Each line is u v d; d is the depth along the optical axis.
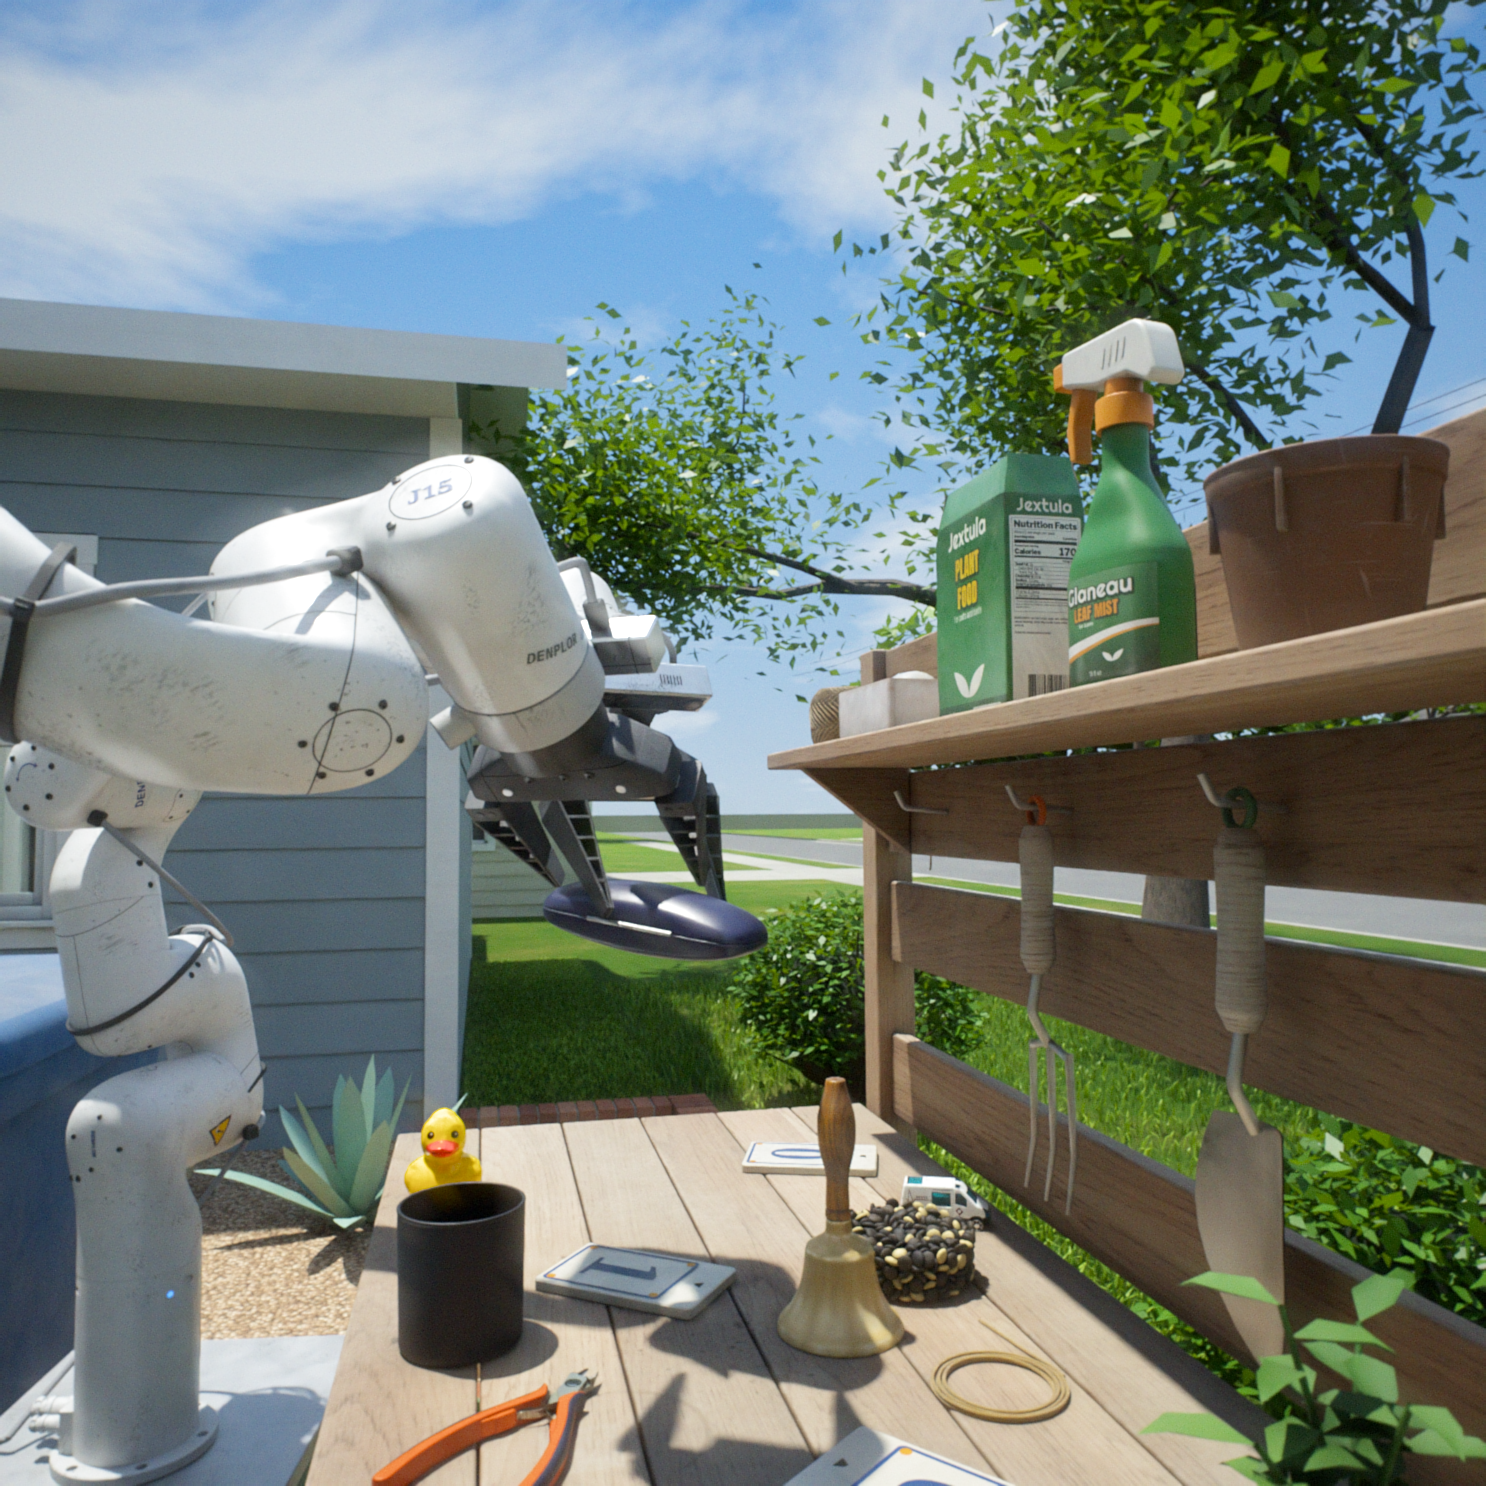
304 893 3.946
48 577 0.390
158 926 0.988
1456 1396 0.529
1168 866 0.753
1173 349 0.653
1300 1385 0.345
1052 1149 0.855
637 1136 1.180
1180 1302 0.737
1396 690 0.458
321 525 0.502
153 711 0.406
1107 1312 0.757
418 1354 0.688
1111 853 0.821
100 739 0.409
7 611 0.377
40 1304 1.332
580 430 8.765
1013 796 0.865
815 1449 0.598
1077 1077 5.126
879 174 6.805
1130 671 0.641
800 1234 0.901
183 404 3.960
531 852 0.686
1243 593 0.512
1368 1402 0.340
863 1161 1.062
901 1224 0.821
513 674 0.529
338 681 0.436
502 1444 0.603
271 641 0.420
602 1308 0.769
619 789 0.612
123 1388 0.915
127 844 0.914
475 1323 0.689
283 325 3.692
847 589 8.846
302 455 4.039
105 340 3.570
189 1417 0.952
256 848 3.919
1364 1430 0.336
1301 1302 0.629
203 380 3.778
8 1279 1.244
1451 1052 0.532
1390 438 0.471
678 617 8.278
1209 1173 0.652
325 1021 3.941
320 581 0.472
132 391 3.870
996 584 0.799
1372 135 5.397
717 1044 5.905
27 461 3.836
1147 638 0.635
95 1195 0.921
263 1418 1.001
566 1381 0.651
